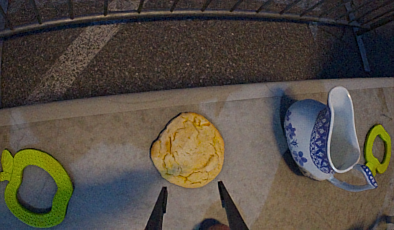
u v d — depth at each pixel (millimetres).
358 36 1491
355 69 1450
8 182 257
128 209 297
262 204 347
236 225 171
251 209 342
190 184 312
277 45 1285
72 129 290
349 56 1447
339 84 415
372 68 1513
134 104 314
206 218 323
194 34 1160
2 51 898
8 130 265
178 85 1111
